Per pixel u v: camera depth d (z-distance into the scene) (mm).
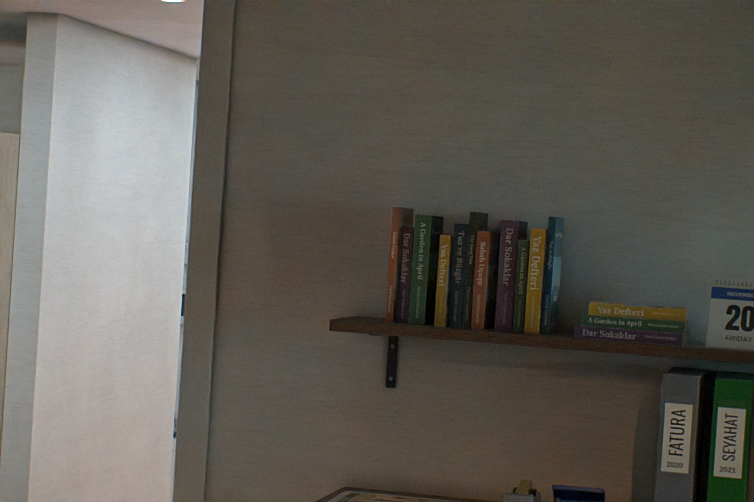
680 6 3797
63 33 5626
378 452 3943
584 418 3842
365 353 3949
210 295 4014
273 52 3996
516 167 3875
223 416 4022
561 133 3853
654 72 3809
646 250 3813
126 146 6212
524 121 3871
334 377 3965
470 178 3897
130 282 6336
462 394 3901
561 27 3853
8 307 5616
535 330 3688
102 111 5980
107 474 6244
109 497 6277
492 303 3806
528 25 3869
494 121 3885
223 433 4022
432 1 3916
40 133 5590
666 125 3803
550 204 3858
